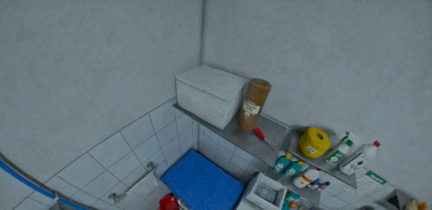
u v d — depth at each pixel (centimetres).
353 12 27.6
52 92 28.0
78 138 42.0
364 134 44.3
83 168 47.4
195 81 65.3
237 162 129.2
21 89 18.1
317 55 46.3
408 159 26.2
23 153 21.4
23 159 21.4
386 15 18.4
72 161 41.6
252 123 66.9
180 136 116.7
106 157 58.2
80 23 26.9
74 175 43.5
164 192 143.8
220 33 70.6
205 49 83.4
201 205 99.7
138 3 39.0
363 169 49.3
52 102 28.9
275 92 69.3
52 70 25.6
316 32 41.7
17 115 18.3
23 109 20.0
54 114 30.6
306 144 55.3
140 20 43.8
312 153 53.2
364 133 44.1
